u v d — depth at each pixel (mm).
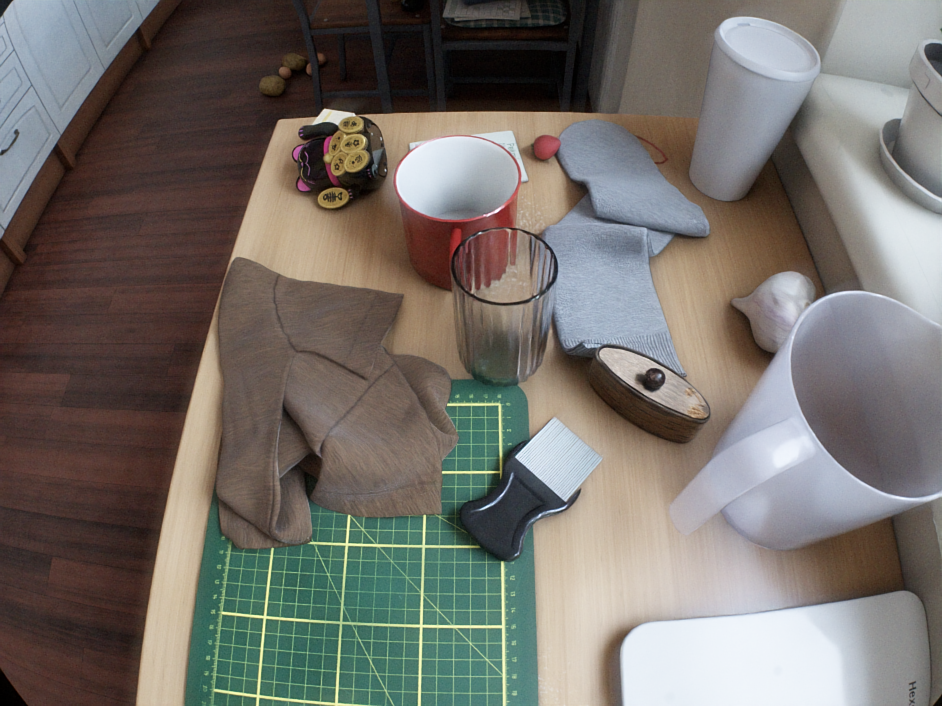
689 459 390
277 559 355
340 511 370
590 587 347
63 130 1729
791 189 520
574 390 419
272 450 359
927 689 276
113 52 1961
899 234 355
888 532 353
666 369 381
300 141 572
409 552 358
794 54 401
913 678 282
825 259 465
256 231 507
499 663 321
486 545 346
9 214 1500
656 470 386
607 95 1474
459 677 317
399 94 1675
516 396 414
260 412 382
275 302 451
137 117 1979
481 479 382
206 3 2472
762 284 421
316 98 1685
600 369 392
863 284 370
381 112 1907
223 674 315
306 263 486
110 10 1882
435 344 442
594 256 468
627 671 304
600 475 386
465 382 421
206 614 334
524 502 365
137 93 2073
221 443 395
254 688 311
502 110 1898
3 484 1219
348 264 484
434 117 585
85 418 1321
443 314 456
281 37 2221
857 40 423
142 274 1561
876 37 417
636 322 442
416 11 1481
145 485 1232
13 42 1364
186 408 1337
